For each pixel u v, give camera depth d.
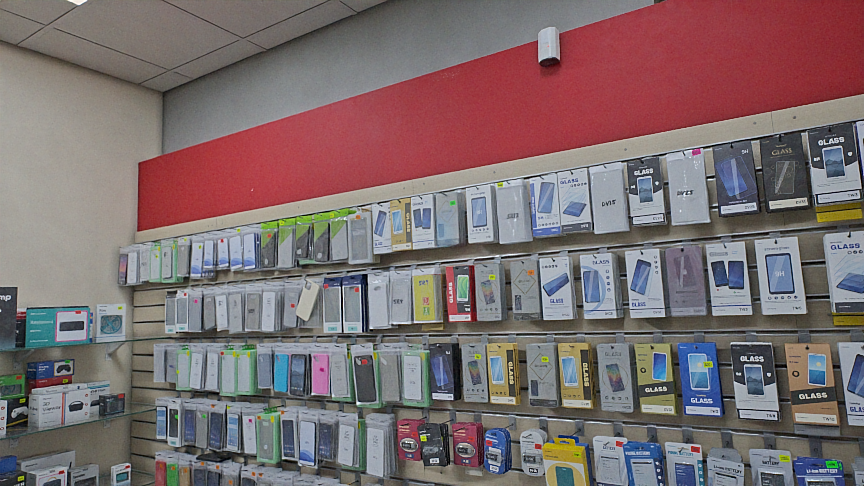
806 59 1.447
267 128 2.555
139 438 2.881
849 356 1.272
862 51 1.385
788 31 1.474
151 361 2.867
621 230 1.555
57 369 2.547
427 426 1.785
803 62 1.450
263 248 2.346
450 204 1.872
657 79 1.644
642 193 1.543
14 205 2.578
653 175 1.531
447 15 2.234
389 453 1.974
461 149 1.988
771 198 1.376
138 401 2.902
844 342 1.303
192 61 2.898
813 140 1.329
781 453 1.314
